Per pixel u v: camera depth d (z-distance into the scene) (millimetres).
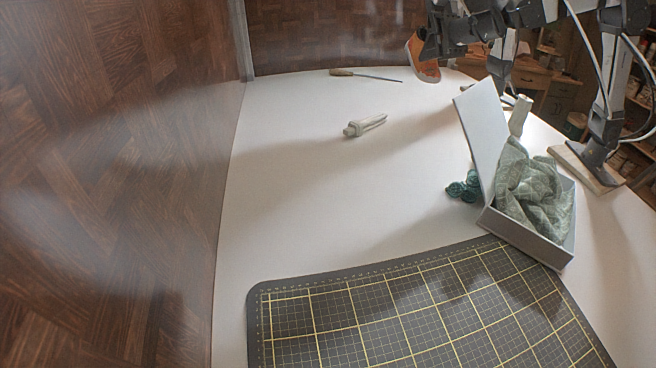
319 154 531
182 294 213
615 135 363
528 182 342
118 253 134
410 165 493
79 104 108
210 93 419
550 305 243
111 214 135
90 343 87
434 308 269
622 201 371
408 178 462
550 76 1557
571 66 2158
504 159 371
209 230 333
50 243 80
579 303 235
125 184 156
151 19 195
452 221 376
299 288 301
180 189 258
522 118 553
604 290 237
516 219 318
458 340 235
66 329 75
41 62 75
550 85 1759
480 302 267
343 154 528
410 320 261
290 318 271
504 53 649
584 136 1980
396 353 233
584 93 2128
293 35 929
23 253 63
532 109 1867
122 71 154
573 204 336
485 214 346
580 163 462
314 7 868
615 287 234
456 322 252
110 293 116
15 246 59
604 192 384
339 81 908
